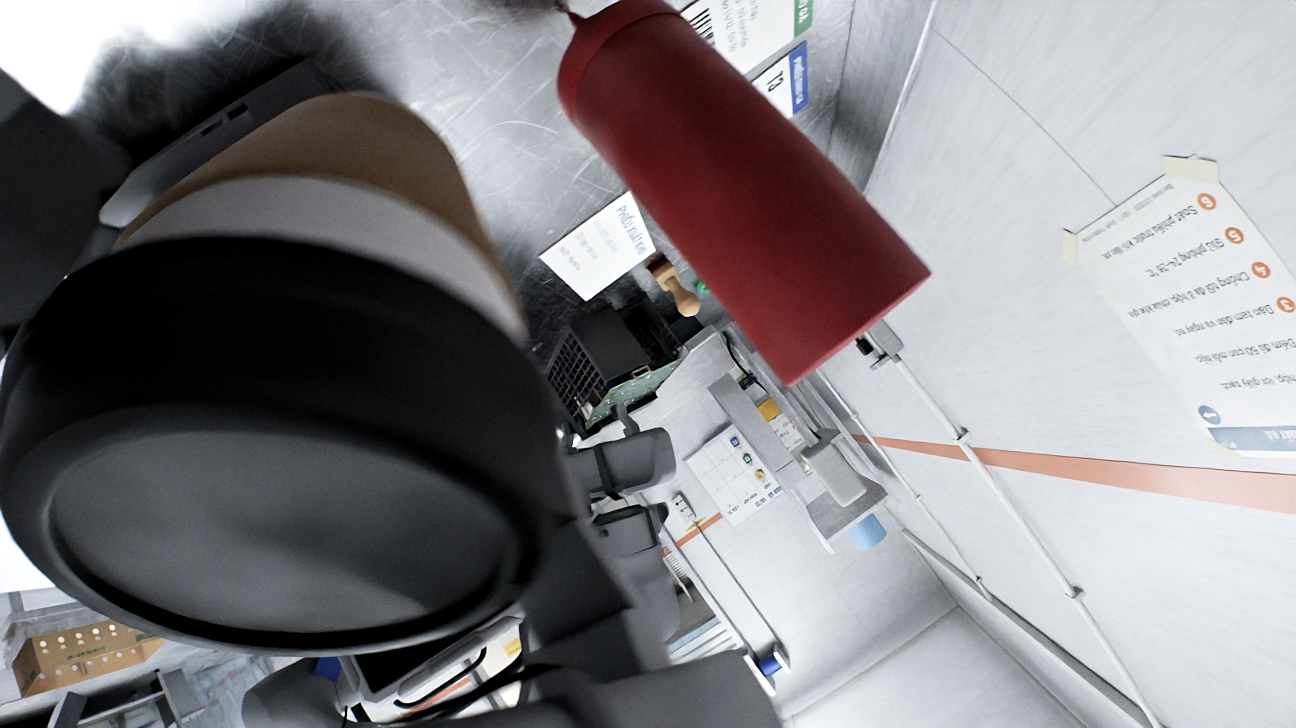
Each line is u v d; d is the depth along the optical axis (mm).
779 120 195
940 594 3710
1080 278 483
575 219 443
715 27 335
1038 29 336
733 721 72
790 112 507
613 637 77
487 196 348
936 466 1615
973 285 705
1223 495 430
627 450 643
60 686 1062
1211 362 367
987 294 685
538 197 385
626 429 654
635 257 581
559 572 85
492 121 294
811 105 524
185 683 3379
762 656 3918
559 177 381
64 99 130
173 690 3245
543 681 77
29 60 111
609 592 85
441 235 59
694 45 204
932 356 1038
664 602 607
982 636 3091
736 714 75
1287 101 198
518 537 52
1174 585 618
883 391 1625
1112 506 688
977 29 392
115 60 135
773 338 191
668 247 618
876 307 168
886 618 3769
